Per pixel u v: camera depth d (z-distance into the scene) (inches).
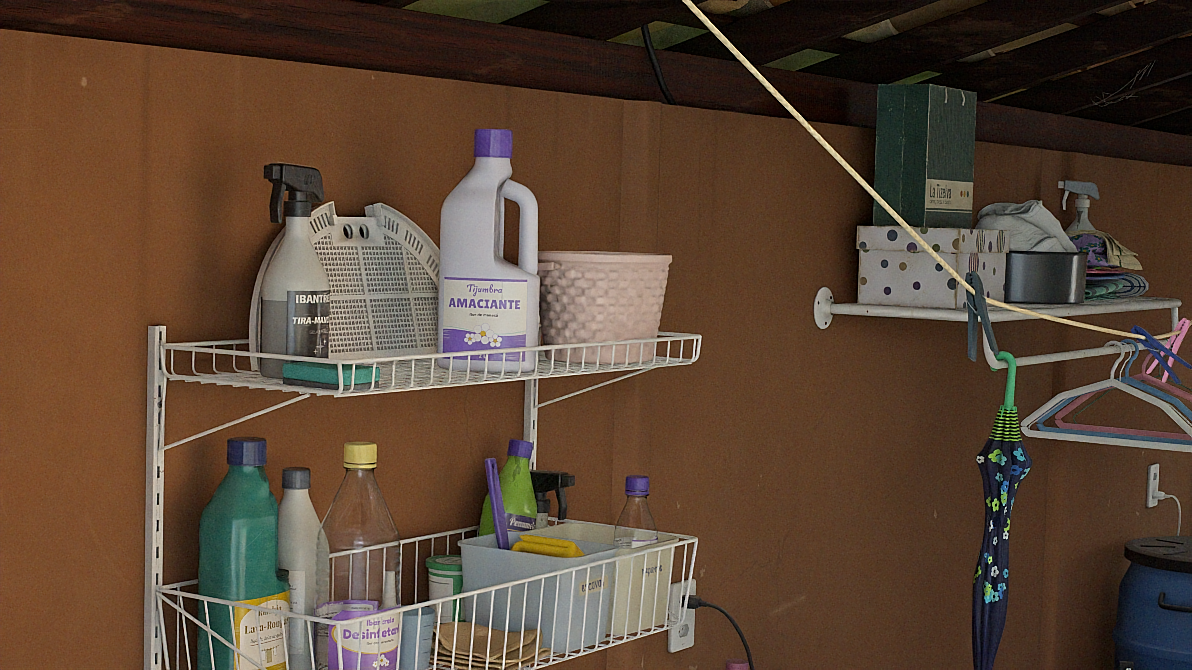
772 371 141.84
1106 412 202.75
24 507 85.62
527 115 115.04
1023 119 185.51
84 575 88.73
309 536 95.48
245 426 96.92
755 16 141.18
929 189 146.37
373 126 103.62
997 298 152.14
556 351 106.16
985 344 141.88
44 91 85.18
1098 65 200.32
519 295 97.66
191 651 94.68
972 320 63.68
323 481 101.99
